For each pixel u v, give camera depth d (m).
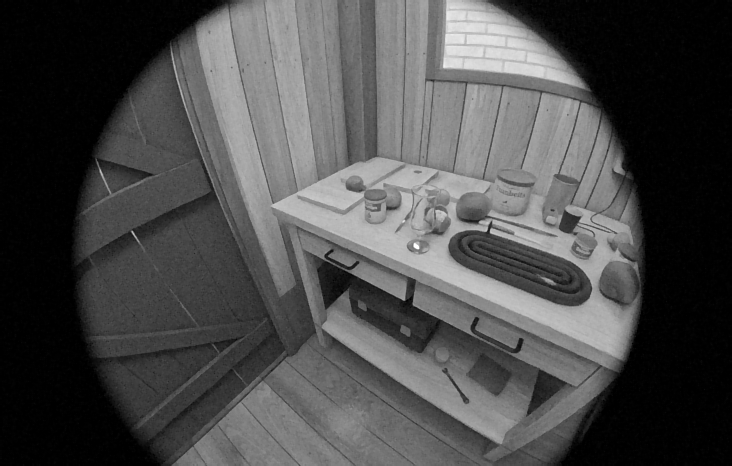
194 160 0.628
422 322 0.968
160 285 0.688
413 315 0.993
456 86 0.761
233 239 0.839
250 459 0.936
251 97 0.665
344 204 0.741
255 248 0.869
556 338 0.407
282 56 0.681
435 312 0.624
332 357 1.295
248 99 0.661
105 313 0.576
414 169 0.927
